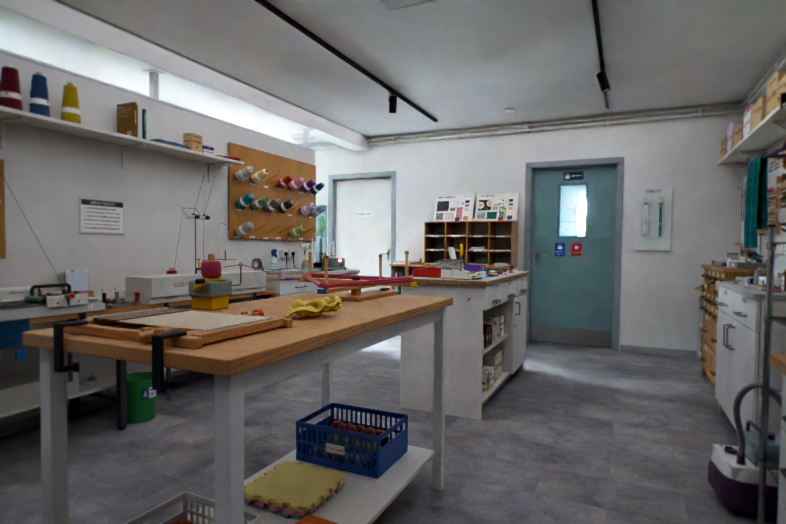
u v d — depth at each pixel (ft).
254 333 4.236
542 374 14.444
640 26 10.832
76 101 10.018
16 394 8.774
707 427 10.265
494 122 19.184
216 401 3.420
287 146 17.048
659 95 15.648
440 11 10.228
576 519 6.718
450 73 13.849
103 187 11.088
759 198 7.201
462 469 8.193
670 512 6.925
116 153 11.350
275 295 13.879
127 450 8.823
